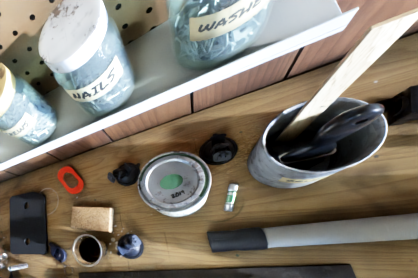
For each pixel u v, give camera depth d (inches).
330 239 12.04
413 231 10.50
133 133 20.86
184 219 17.47
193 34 6.74
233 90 15.69
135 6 8.59
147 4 8.55
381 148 12.15
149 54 9.50
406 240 11.33
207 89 15.36
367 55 7.29
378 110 7.19
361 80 12.87
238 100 16.29
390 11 10.72
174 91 8.37
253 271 14.57
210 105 17.30
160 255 18.20
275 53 6.95
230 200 15.48
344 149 11.92
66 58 7.12
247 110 15.90
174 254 17.59
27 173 29.00
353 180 12.61
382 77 12.43
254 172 14.51
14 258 28.54
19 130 10.87
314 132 13.23
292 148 14.19
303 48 12.53
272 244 13.43
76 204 23.78
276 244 13.34
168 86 8.86
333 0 6.36
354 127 7.99
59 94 12.41
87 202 22.99
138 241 17.26
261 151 12.20
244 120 15.93
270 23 7.15
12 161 13.76
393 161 11.86
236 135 16.11
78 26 6.97
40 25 9.02
